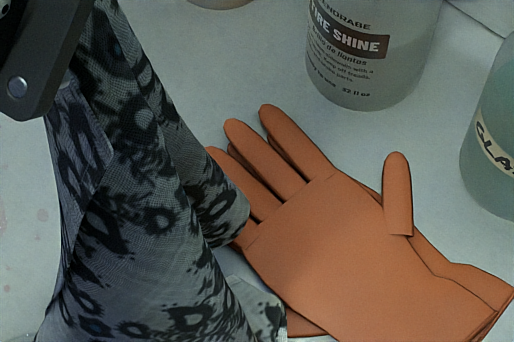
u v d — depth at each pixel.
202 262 0.493
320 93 0.794
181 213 0.450
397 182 0.750
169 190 0.434
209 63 0.804
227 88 0.795
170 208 0.442
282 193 0.747
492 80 0.657
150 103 0.468
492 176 0.716
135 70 0.438
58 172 0.380
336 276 0.722
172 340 0.542
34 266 0.738
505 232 0.749
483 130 0.690
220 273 0.539
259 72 0.801
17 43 0.238
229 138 0.766
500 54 0.686
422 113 0.787
